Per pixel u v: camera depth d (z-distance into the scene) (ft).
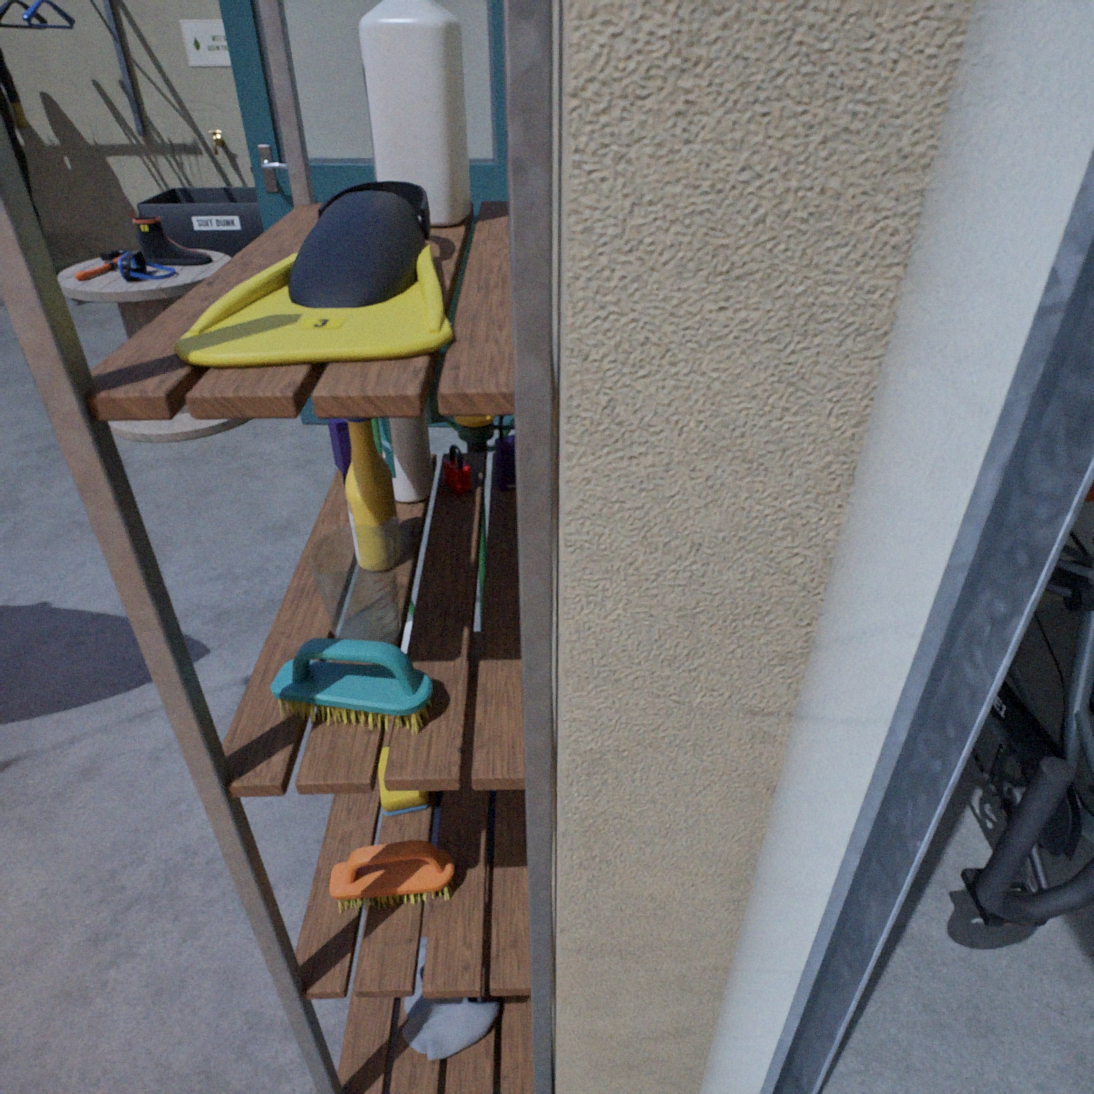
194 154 15.428
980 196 1.233
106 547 1.800
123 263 9.478
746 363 1.380
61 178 15.612
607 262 1.276
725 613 1.704
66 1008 4.391
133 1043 4.236
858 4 1.087
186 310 2.101
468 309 2.096
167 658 1.997
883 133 1.179
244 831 2.457
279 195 9.205
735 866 2.238
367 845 3.558
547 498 1.755
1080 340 1.546
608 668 1.788
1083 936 4.716
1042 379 1.662
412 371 1.721
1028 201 1.239
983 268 1.297
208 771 2.244
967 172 1.213
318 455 10.103
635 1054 2.896
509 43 1.267
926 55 1.123
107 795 5.616
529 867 2.548
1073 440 1.571
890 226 1.255
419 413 1.653
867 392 1.417
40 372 1.560
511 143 1.349
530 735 2.192
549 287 1.491
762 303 1.321
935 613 1.727
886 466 1.506
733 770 2.000
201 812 5.489
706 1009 2.714
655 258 1.274
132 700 6.414
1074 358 1.564
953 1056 4.171
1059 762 2.854
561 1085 3.030
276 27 3.012
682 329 1.343
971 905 4.887
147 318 10.092
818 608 1.703
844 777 2.027
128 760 5.885
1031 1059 4.156
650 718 1.885
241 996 4.440
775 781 2.029
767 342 1.360
